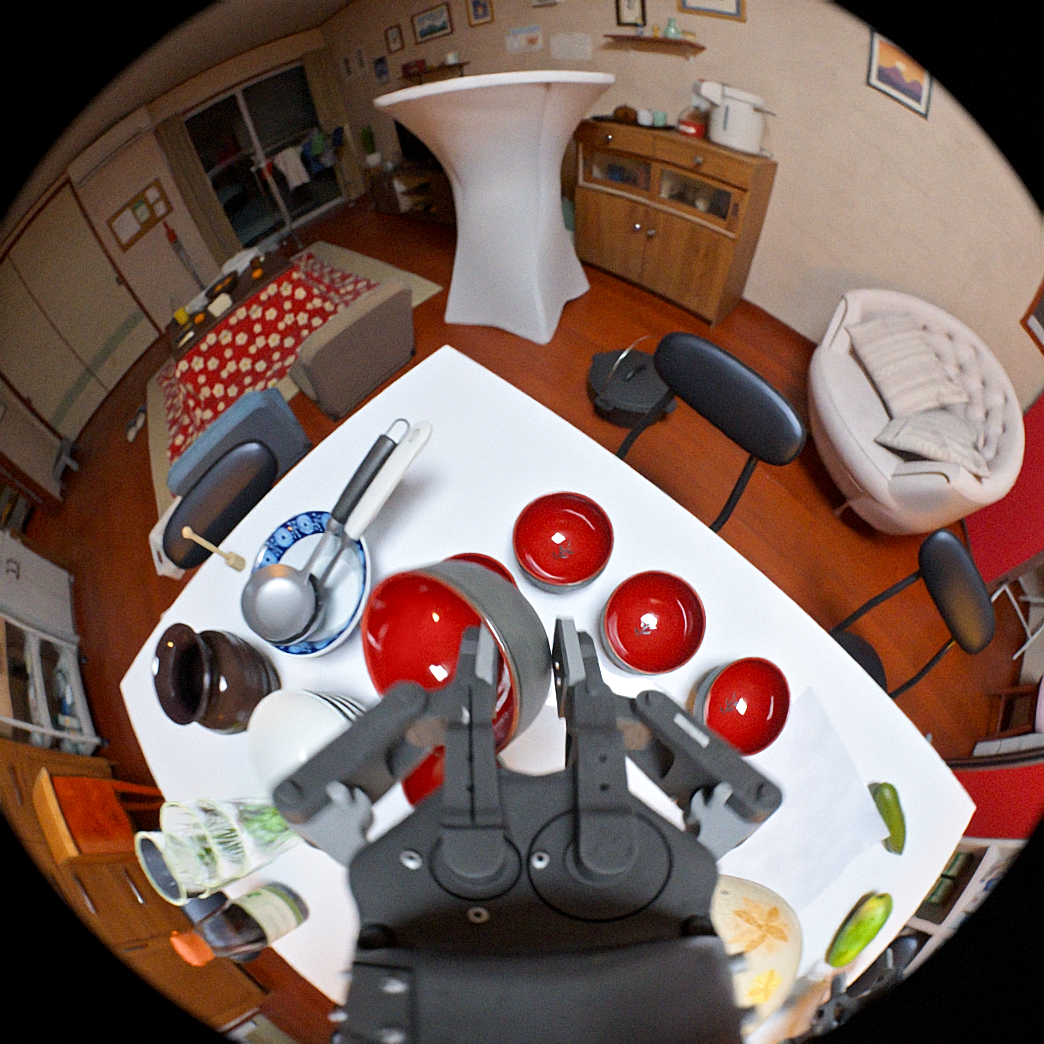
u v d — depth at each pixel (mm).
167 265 1899
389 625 187
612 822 62
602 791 73
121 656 1036
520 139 786
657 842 62
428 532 418
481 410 484
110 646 1056
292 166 1821
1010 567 612
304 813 62
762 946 72
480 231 1171
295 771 71
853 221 805
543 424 467
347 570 385
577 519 387
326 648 304
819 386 900
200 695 289
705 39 480
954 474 521
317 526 371
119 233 1214
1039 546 431
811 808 245
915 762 227
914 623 883
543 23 717
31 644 591
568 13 608
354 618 315
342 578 382
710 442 1259
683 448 1256
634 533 400
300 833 63
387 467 339
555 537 393
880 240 761
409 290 1127
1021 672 534
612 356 1276
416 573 150
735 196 928
